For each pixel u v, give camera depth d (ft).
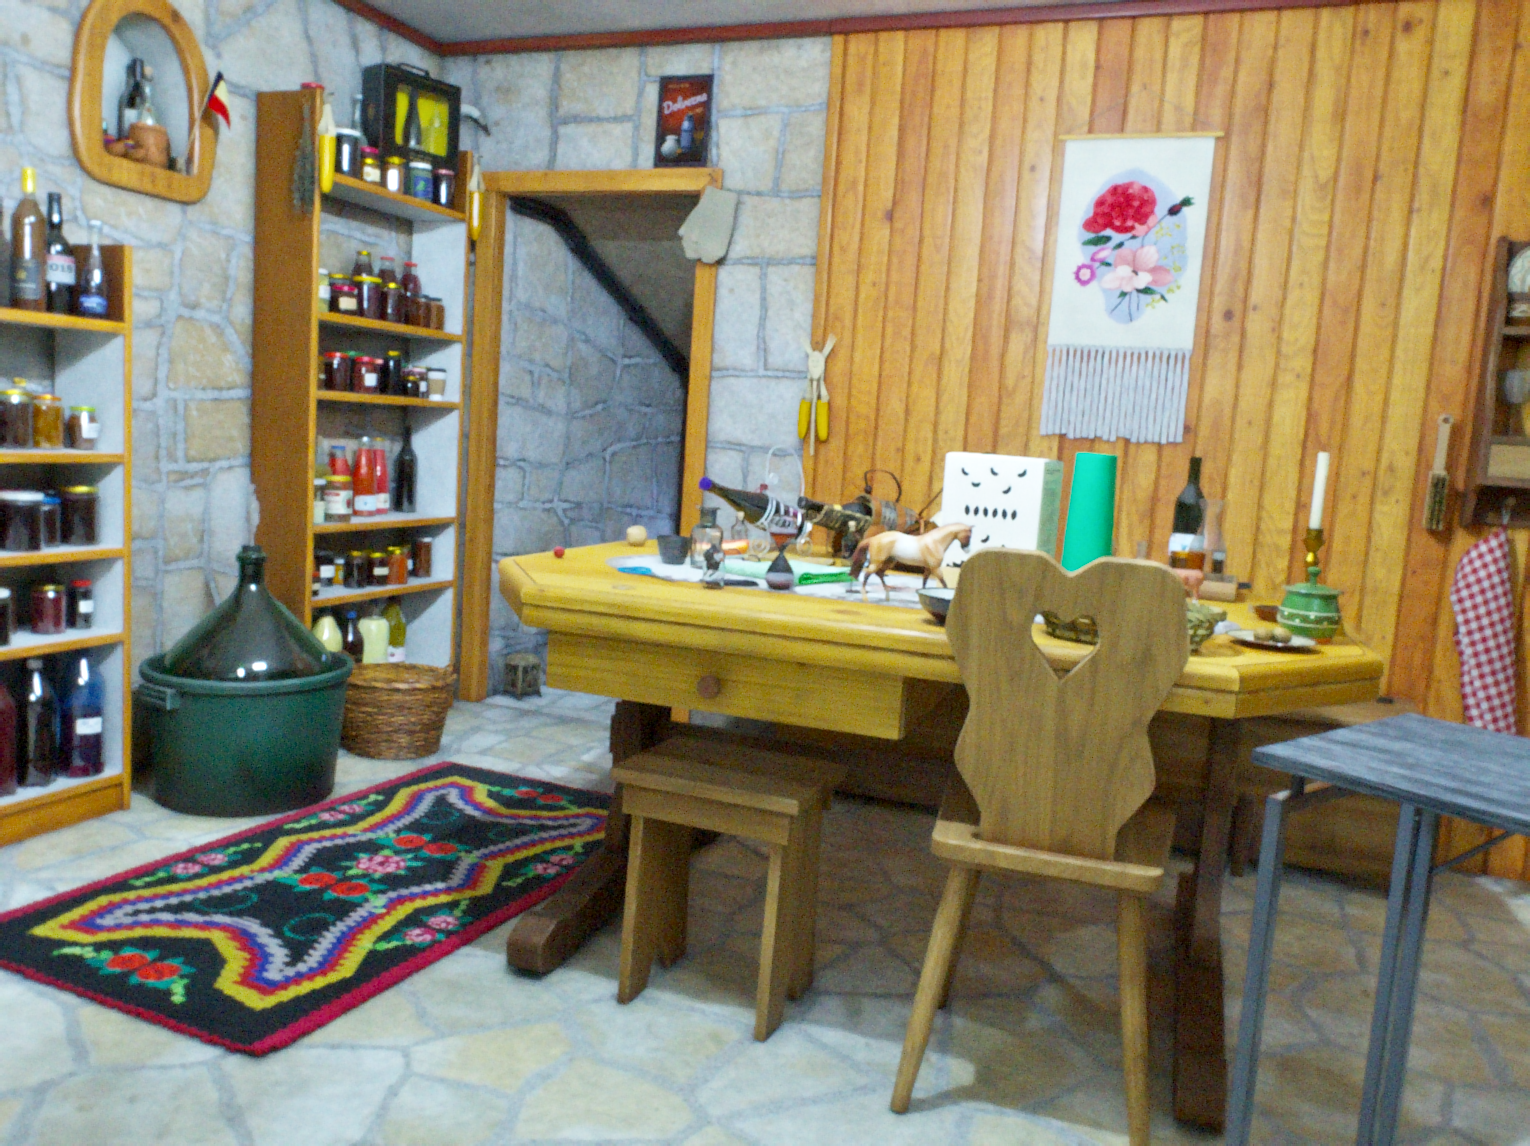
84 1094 5.890
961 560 7.101
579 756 12.357
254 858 8.978
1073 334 11.417
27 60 9.254
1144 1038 5.891
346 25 12.349
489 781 11.211
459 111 13.053
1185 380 11.087
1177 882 9.876
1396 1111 5.155
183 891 8.298
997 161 11.562
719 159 12.681
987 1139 6.034
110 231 10.075
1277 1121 6.383
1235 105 10.773
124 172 10.035
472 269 13.883
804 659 6.288
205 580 11.420
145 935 7.592
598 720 13.875
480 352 13.852
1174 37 10.901
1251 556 11.050
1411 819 5.071
